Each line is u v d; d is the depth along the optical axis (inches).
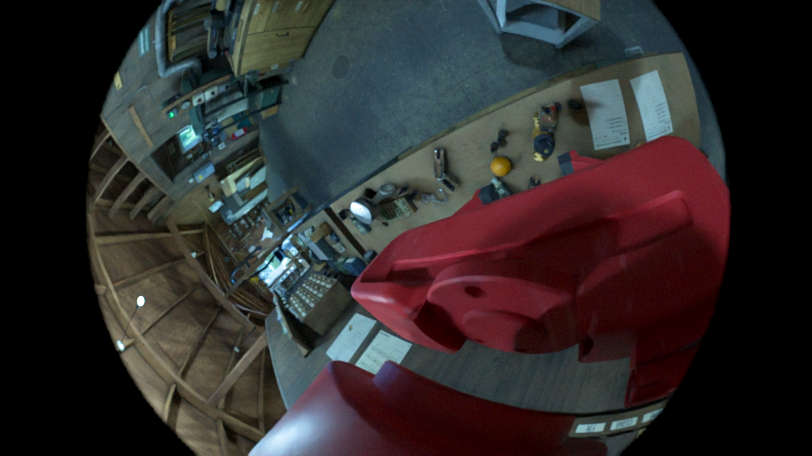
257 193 176.00
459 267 2.08
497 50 31.96
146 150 25.67
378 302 2.97
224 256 177.86
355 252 49.41
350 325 35.64
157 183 44.78
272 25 29.83
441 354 20.46
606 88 7.62
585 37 17.38
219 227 179.71
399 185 27.05
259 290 200.45
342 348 30.24
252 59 37.10
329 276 65.71
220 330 76.74
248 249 205.81
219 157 96.83
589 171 2.21
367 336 30.42
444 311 2.63
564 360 10.78
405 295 2.81
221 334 74.65
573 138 12.08
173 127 37.52
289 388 24.09
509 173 17.77
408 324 2.93
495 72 35.91
